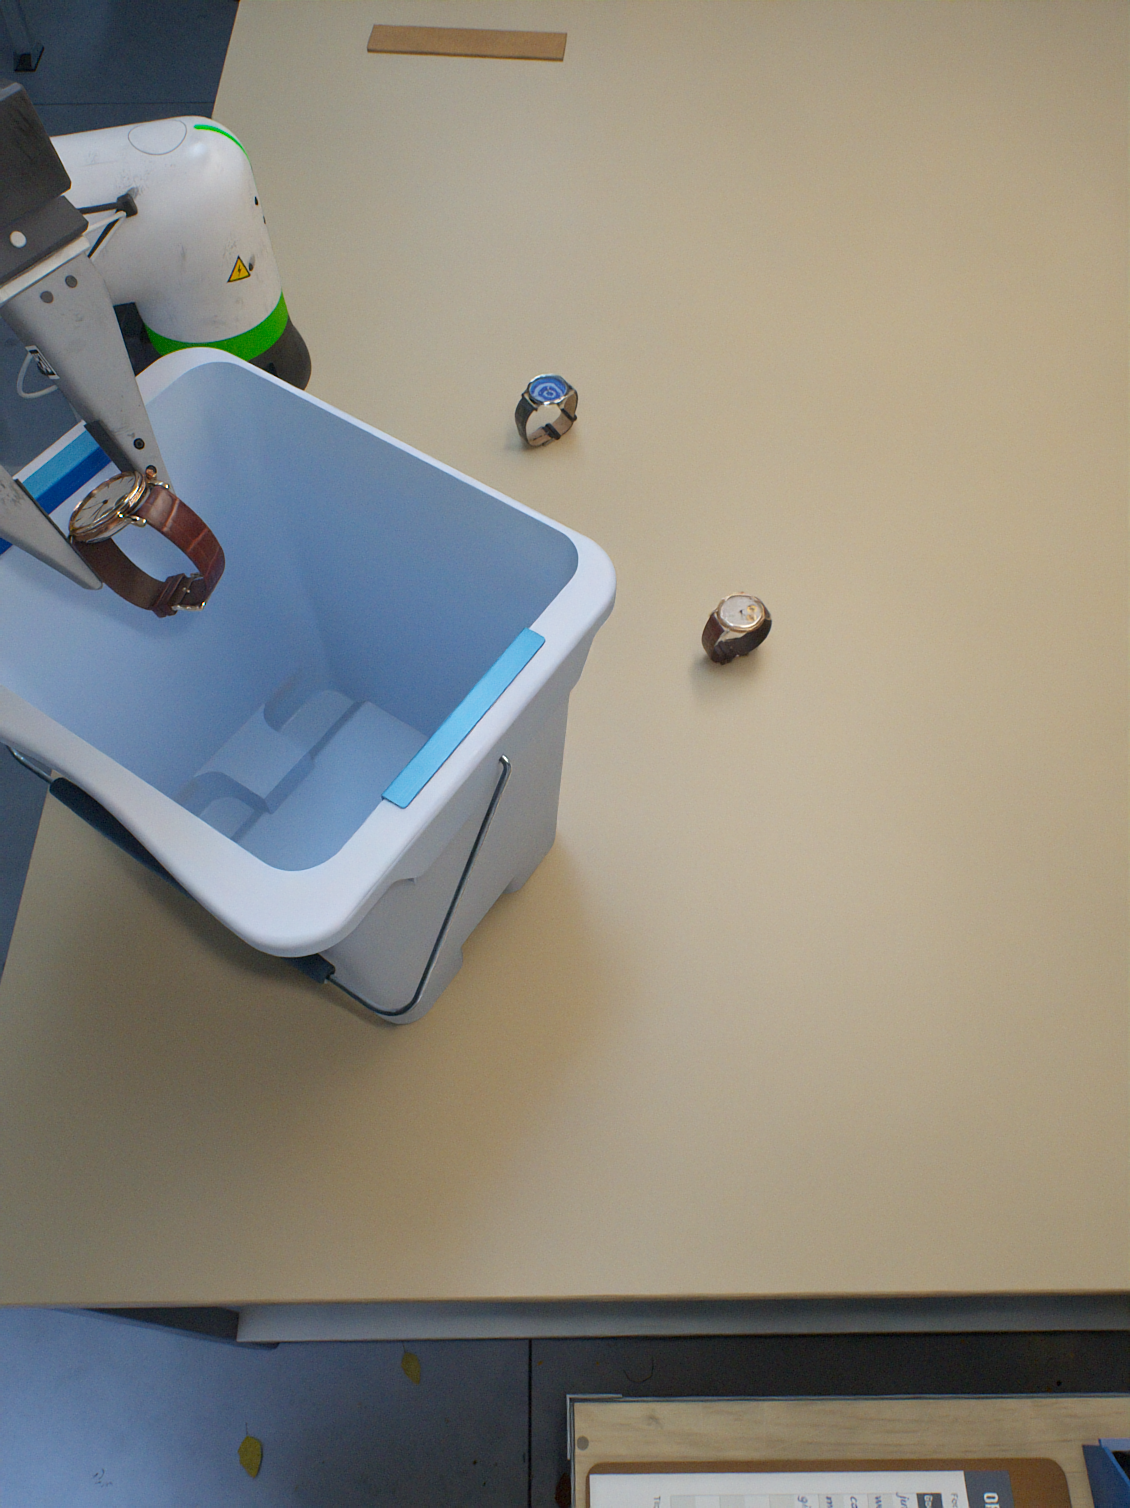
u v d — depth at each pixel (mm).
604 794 920
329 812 892
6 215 349
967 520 1062
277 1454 1431
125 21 3097
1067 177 1320
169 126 953
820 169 1331
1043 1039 818
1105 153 1342
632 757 937
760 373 1162
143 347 1103
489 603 717
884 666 980
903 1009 830
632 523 1063
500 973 846
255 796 878
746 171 1330
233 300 1026
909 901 872
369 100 1408
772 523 1062
